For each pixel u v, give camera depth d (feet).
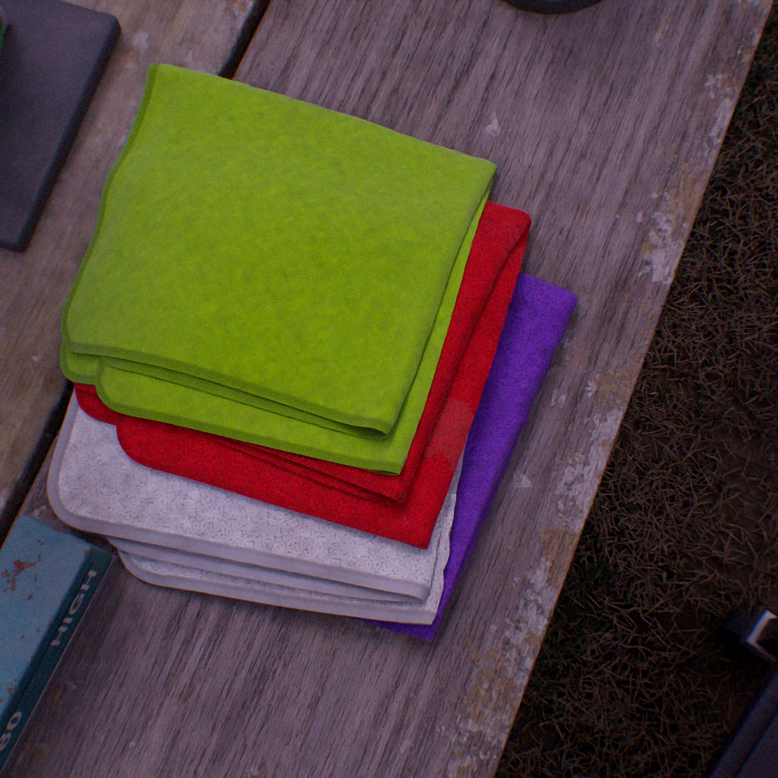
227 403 1.396
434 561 1.366
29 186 1.539
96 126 1.605
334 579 1.367
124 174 1.551
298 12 1.648
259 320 1.416
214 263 1.441
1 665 1.279
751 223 3.871
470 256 1.445
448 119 1.597
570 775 3.404
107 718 1.387
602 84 1.606
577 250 1.540
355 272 1.431
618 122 1.590
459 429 1.393
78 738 1.382
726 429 3.682
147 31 1.645
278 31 1.640
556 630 3.501
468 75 1.615
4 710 1.267
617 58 1.617
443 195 1.502
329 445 1.379
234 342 1.409
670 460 3.658
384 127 1.578
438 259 1.421
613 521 3.585
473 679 1.391
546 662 3.475
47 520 1.455
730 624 3.345
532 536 1.437
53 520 1.455
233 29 1.643
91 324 1.474
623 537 3.593
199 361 1.404
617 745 3.424
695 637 3.506
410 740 1.373
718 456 3.659
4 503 1.463
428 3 1.648
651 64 1.613
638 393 3.721
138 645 1.410
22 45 1.598
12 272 1.548
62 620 1.321
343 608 1.376
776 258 3.819
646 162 1.573
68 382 1.512
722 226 3.856
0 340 1.522
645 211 1.553
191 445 1.401
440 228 1.449
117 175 1.557
